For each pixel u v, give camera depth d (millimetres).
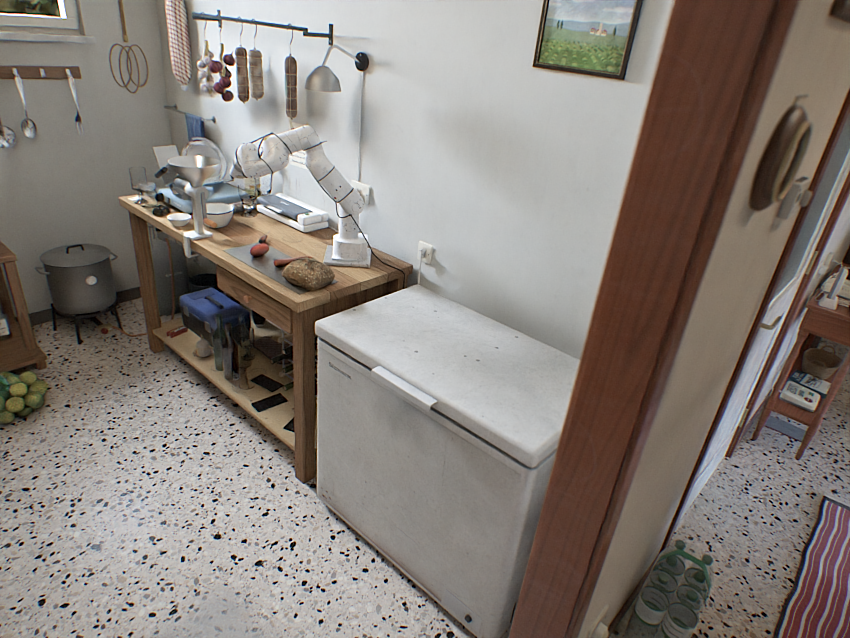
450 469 1684
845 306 2626
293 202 2749
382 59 2185
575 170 1784
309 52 2450
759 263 1391
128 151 3362
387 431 1844
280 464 2512
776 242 1462
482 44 1876
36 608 1836
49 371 2955
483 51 1881
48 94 2967
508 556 1629
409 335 1911
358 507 2109
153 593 1919
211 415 2763
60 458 2423
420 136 2169
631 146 1646
